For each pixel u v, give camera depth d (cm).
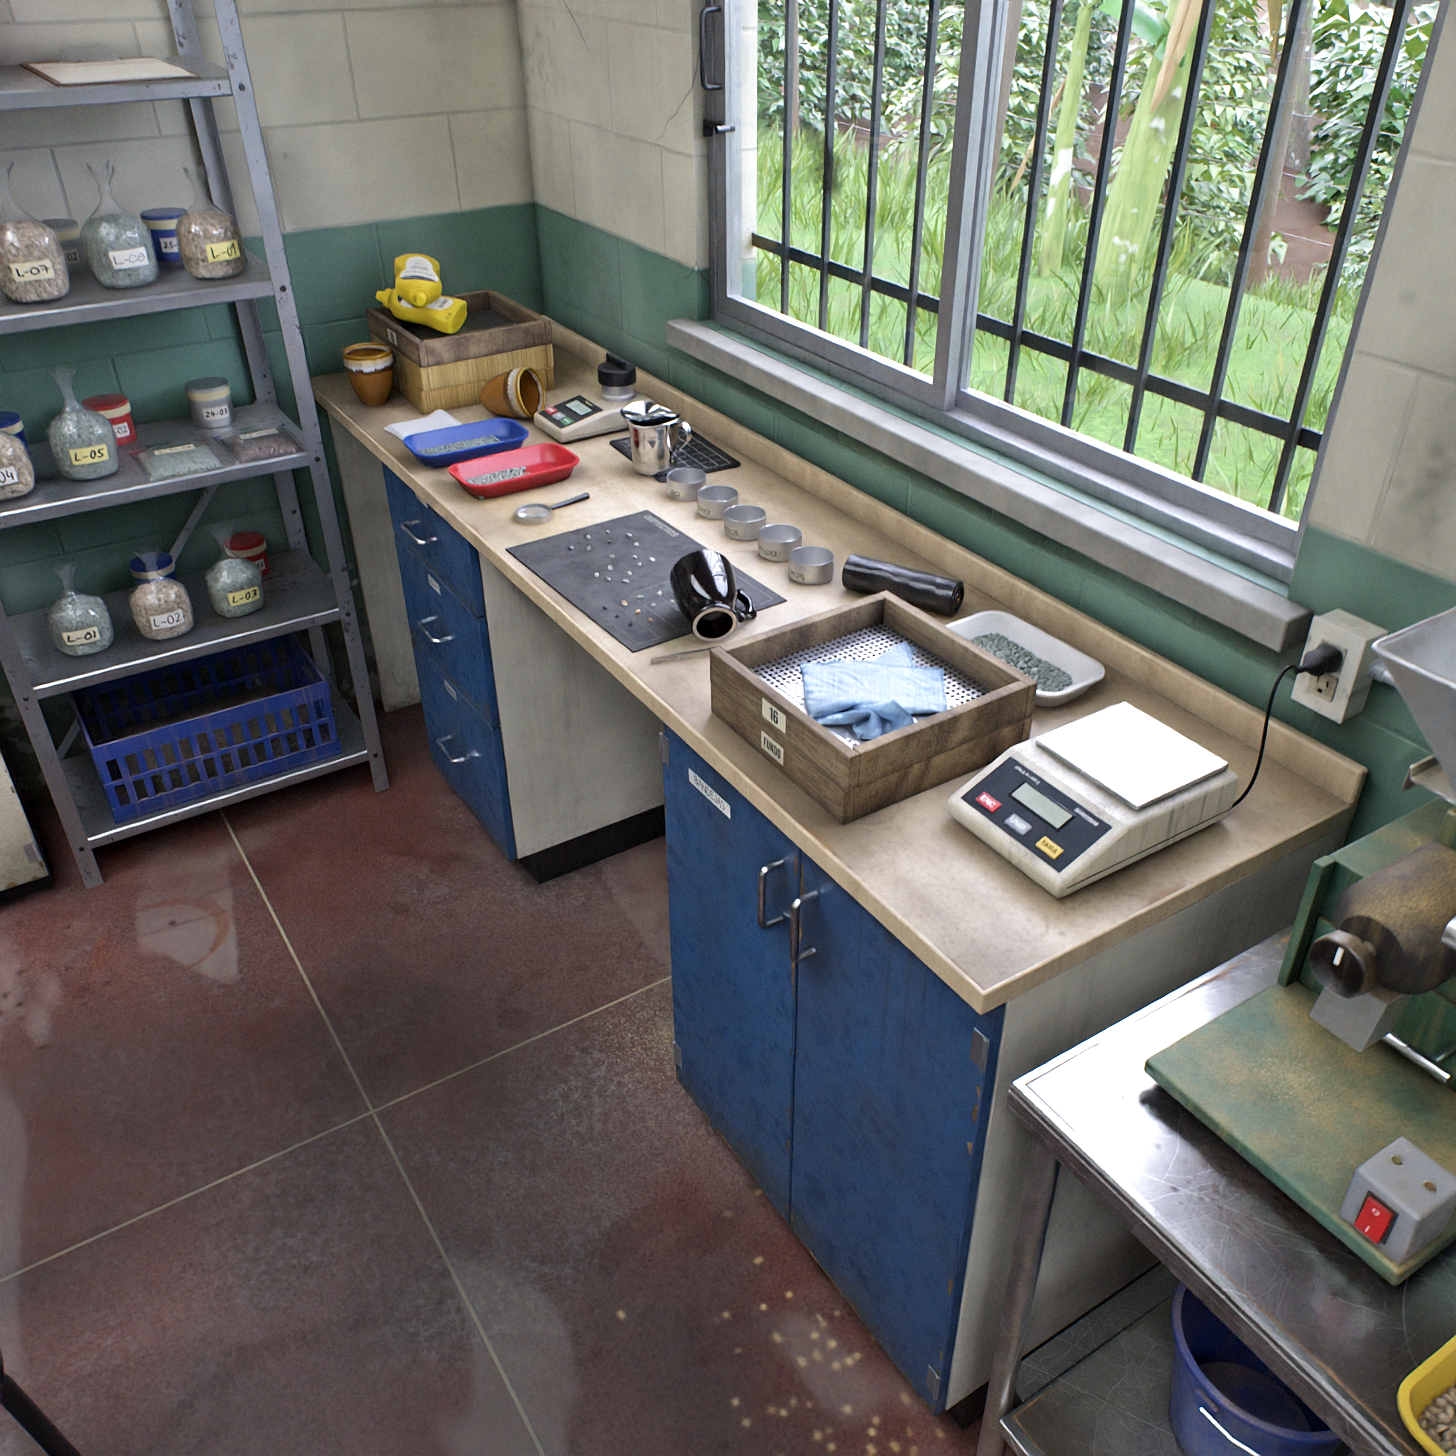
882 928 147.4
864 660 171.8
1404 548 143.6
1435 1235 111.5
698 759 176.3
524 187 300.0
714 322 256.2
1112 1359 165.2
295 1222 212.1
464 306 281.0
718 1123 213.4
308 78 265.7
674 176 247.7
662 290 264.7
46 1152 224.1
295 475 302.3
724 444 255.8
